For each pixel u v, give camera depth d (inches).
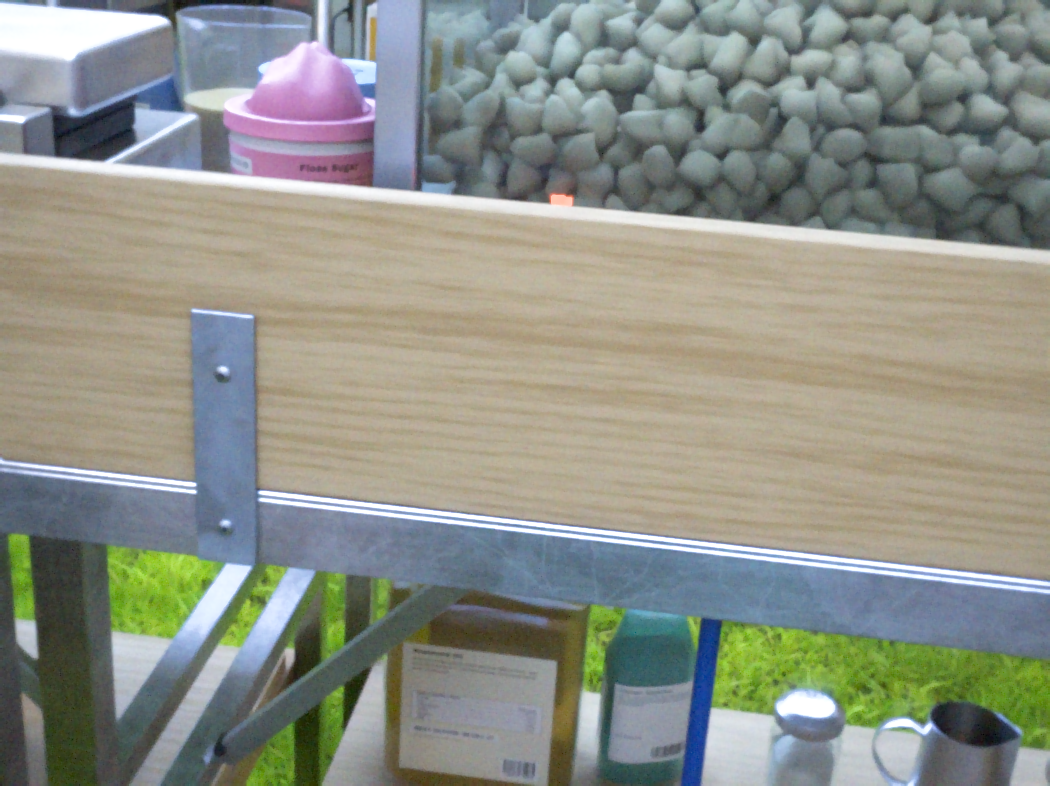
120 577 88.66
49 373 26.62
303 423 26.30
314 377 25.93
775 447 25.24
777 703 51.67
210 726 40.21
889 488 25.23
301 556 27.34
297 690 37.63
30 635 59.84
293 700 37.76
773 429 25.12
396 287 25.09
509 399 25.58
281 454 26.60
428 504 26.57
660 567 26.40
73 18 38.54
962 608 25.89
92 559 28.96
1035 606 25.68
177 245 25.35
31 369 26.64
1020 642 25.98
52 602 29.01
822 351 24.48
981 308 23.85
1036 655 26.03
